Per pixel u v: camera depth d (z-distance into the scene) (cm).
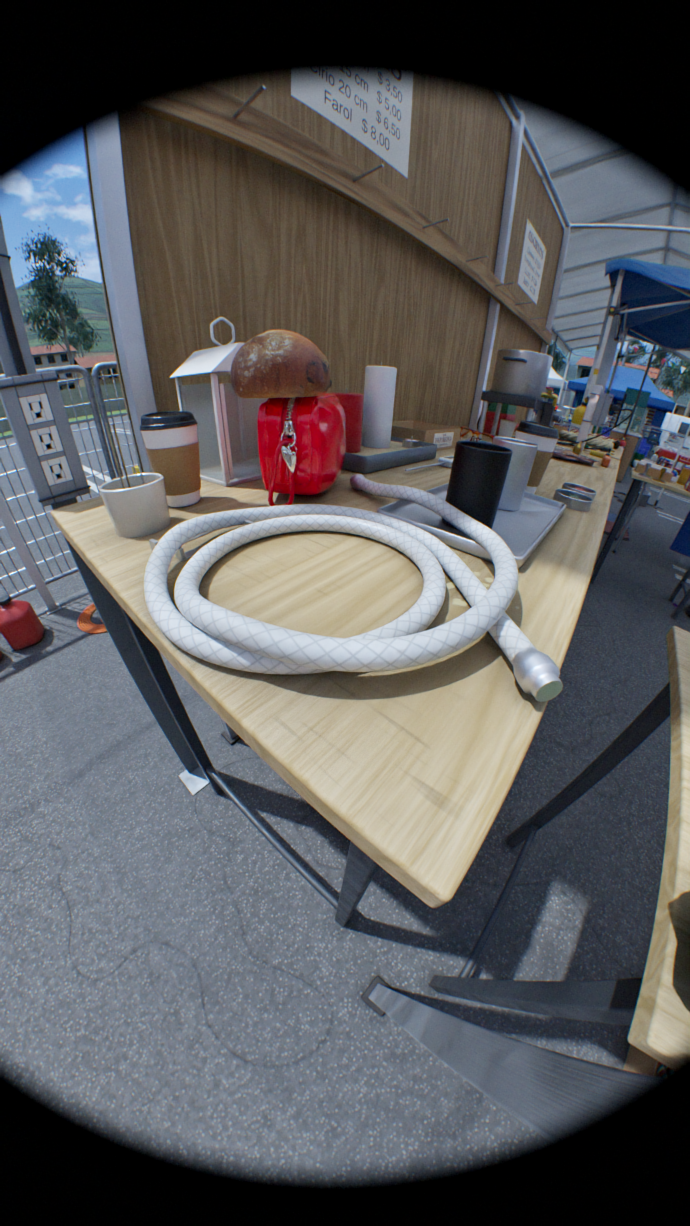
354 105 40.3
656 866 72.7
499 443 36.5
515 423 100.8
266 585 24.4
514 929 65.6
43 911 62.1
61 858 73.0
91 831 80.0
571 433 144.6
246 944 63.7
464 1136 35.2
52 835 77.2
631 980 17.3
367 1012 53.9
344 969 60.6
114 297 36.1
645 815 85.0
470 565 28.1
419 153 56.0
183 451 33.9
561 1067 9.3
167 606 19.3
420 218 62.6
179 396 42.4
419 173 59.6
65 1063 39.8
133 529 30.7
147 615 21.2
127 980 54.6
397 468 56.8
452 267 86.9
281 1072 44.7
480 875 76.4
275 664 16.5
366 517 32.9
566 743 108.0
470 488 30.4
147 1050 44.9
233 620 15.9
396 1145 34.8
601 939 61.1
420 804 12.2
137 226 34.3
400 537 28.5
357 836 11.9
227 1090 41.4
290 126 34.2
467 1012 52.9
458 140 60.1
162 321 44.7
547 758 103.6
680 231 99.2
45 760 95.1
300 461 34.6
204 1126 36.0
